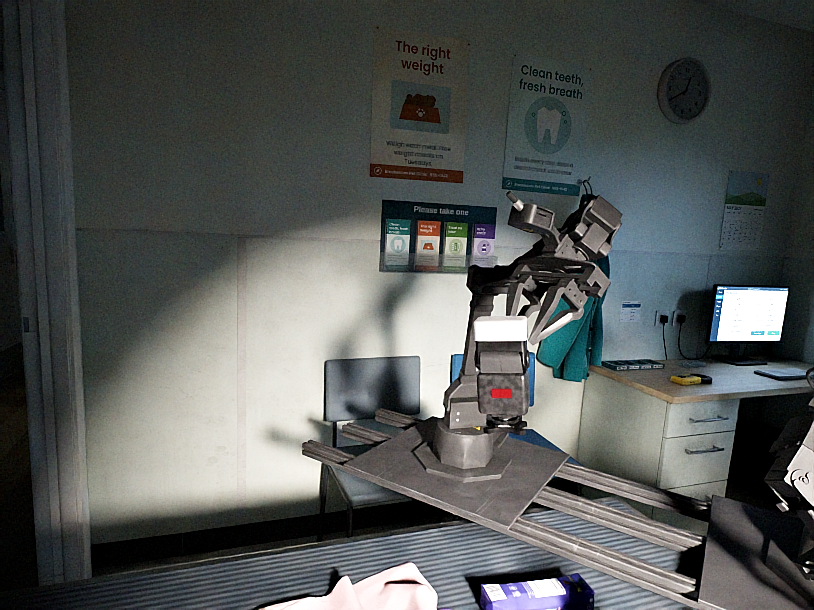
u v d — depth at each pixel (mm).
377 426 2286
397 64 2051
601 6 2311
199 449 2046
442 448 1109
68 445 1739
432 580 806
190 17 1793
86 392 1878
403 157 2121
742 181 2755
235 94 1880
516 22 2191
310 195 2027
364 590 773
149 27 1758
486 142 2236
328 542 897
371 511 2344
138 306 1888
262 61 1891
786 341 2955
